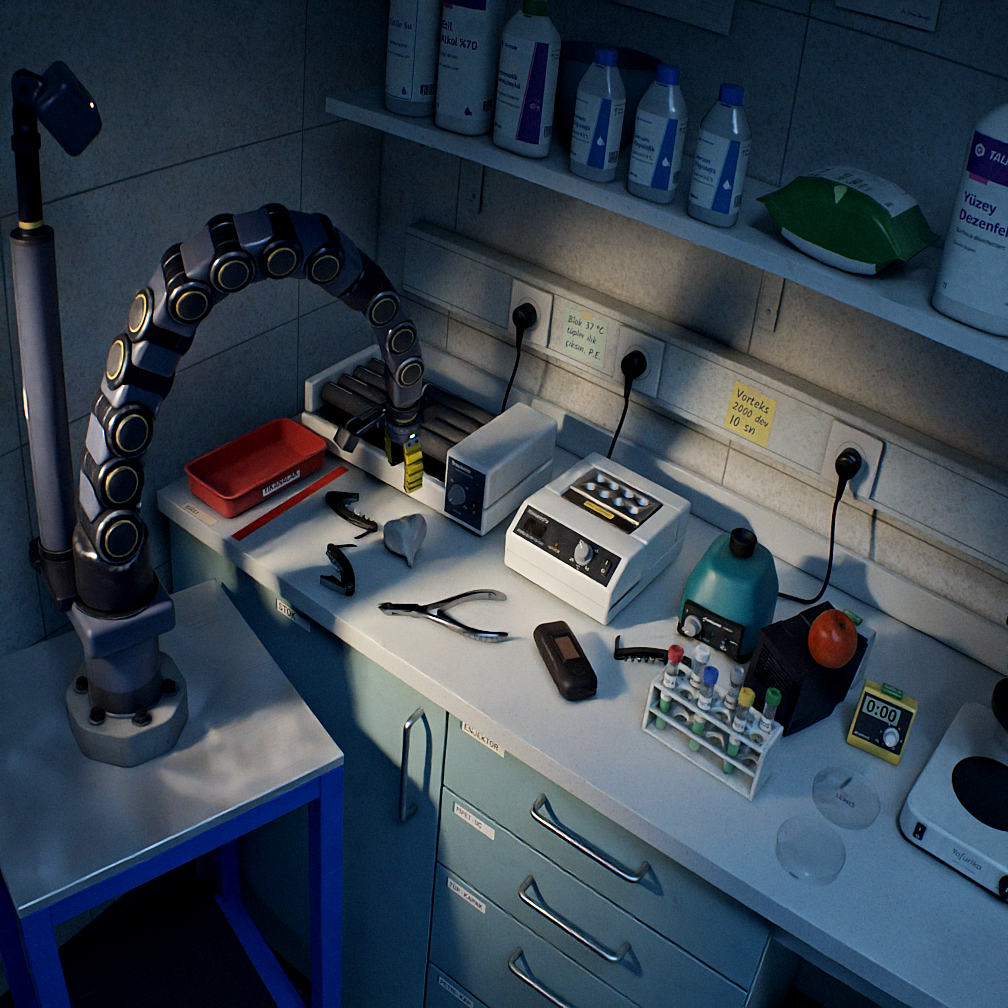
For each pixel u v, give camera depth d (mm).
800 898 1170
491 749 1399
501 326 1864
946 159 1371
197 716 1402
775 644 1345
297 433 1791
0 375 1407
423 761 1494
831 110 1446
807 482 1660
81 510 1227
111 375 1159
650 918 1323
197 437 1793
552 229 1795
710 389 1657
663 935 1327
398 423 1424
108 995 1598
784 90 1477
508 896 1480
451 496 1632
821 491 1651
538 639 1448
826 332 1561
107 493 1183
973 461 1464
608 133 1384
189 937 1711
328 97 1629
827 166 1343
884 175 1431
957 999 1072
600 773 1296
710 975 1293
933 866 1224
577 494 1613
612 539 1527
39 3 1263
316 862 1460
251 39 1596
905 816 1245
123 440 1169
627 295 1749
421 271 1933
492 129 1560
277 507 1660
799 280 1273
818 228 1258
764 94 1498
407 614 1487
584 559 1501
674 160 1350
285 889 1861
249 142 1670
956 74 1325
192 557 1687
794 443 1599
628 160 1528
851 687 1472
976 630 1542
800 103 1470
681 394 1692
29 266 1126
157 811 1264
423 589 1543
